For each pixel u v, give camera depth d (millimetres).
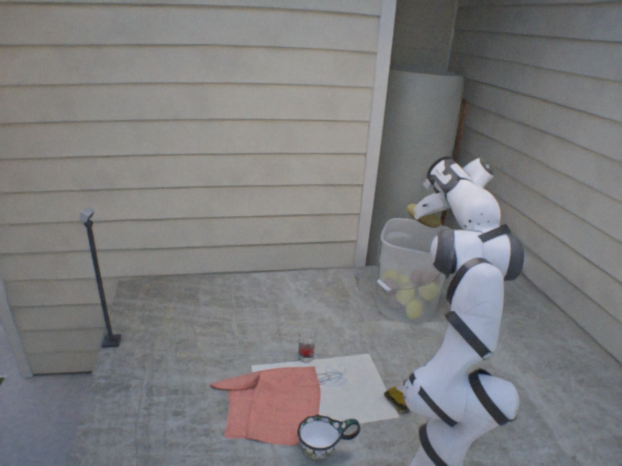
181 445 1161
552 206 2061
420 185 2554
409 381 939
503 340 1642
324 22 1718
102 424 1199
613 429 1255
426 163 2495
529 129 2200
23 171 1757
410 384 930
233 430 1219
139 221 1966
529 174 2214
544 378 1456
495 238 965
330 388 1391
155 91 1723
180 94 1746
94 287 2069
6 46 1540
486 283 878
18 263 1941
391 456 1165
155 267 2079
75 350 2206
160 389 1340
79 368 2268
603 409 1328
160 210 1951
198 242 2057
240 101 1802
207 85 1753
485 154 2603
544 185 2103
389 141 2486
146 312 1689
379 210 2686
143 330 1591
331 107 1882
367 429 1248
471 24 2638
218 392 1348
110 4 1547
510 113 2334
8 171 1745
